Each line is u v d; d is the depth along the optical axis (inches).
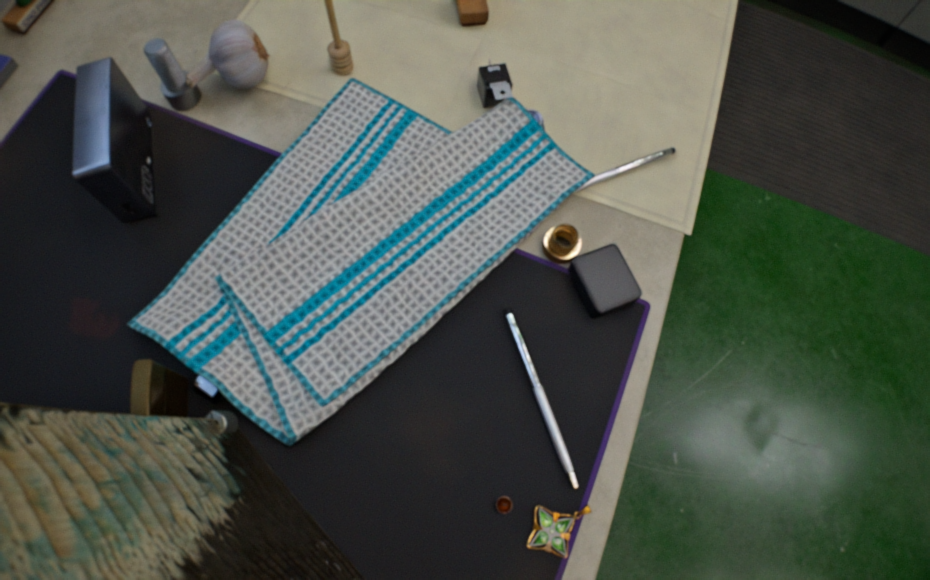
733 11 21.13
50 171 16.96
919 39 58.17
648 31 20.38
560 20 20.30
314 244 16.10
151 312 15.02
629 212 17.50
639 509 42.22
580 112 18.80
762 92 57.52
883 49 62.14
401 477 14.29
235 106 18.24
